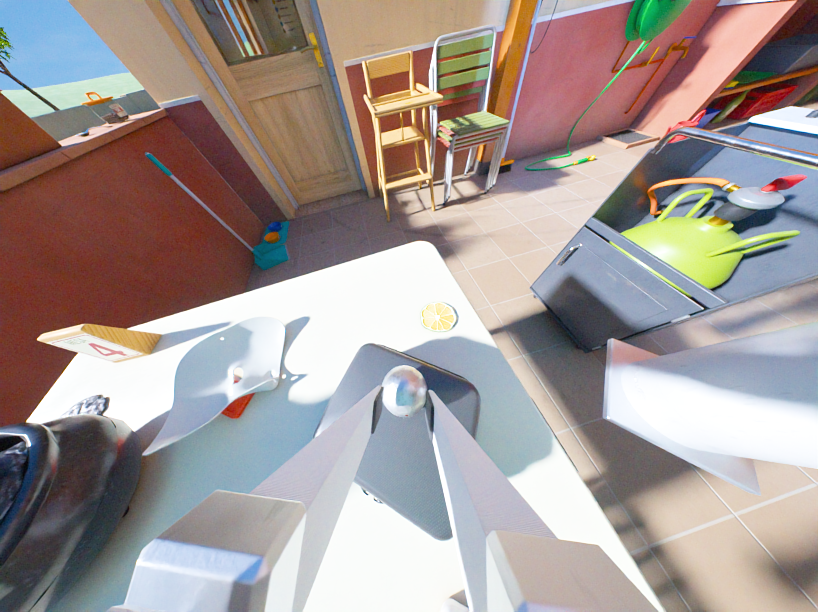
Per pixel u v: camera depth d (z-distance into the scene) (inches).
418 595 6.29
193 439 9.82
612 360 9.15
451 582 6.35
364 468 5.96
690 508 24.03
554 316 37.13
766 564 21.20
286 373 11.21
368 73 48.53
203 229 49.04
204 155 55.96
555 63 59.59
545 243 52.71
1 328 20.75
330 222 72.89
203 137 52.95
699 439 6.49
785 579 20.56
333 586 6.61
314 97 58.95
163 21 39.61
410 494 5.50
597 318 28.92
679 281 19.92
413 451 6.04
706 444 6.45
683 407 6.48
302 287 15.08
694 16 59.04
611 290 26.02
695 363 6.35
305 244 66.80
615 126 81.72
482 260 52.10
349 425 2.86
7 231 22.68
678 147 20.01
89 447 7.46
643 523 23.83
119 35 38.50
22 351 21.52
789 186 16.69
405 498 5.47
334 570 6.81
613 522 24.17
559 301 34.68
